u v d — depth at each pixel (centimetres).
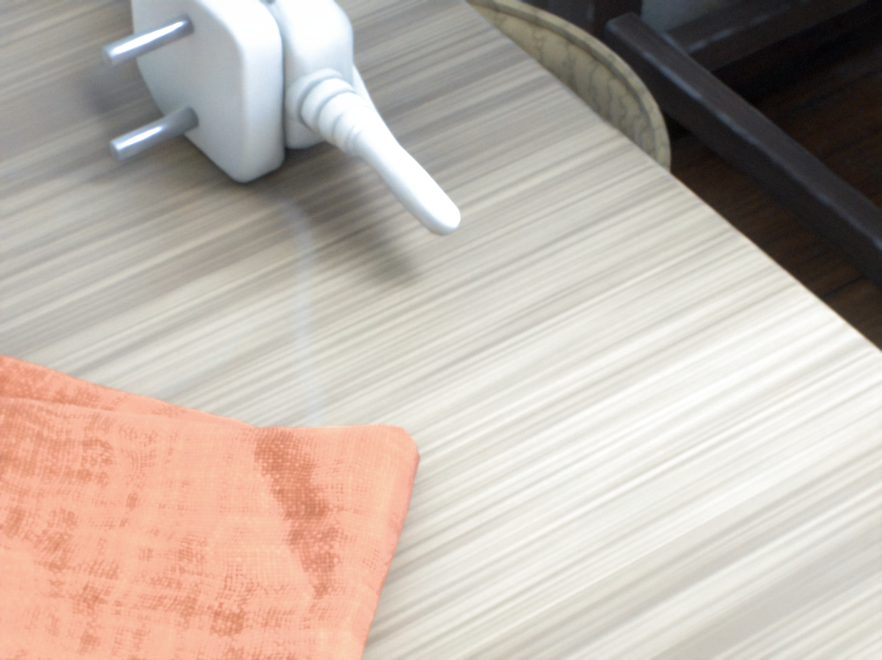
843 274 165.6
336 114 45.4
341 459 40.8
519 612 40.1
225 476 41.1
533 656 39.5
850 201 141.4
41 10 50.9
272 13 45.8
